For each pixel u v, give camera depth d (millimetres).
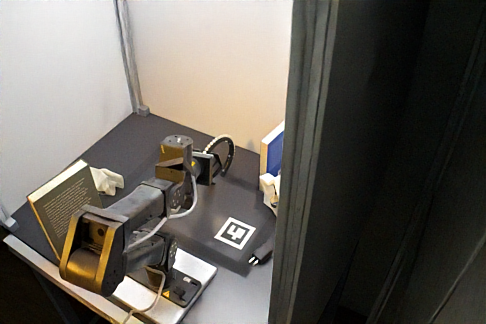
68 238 685
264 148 1146
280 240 497
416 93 1144
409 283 762
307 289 628
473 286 268
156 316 952
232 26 1129
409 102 1172
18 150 1134
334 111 388
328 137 402
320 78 341
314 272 627
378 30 446
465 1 930
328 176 465
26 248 1103
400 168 1324
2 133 1065
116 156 1364
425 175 1292
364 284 1762
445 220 578
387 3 444
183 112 1439
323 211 512
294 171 428
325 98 349
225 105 1321
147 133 1446
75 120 1295
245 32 1120
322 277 733
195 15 1167
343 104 411
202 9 1142
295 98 365
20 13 983
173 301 971
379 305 1535
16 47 1011
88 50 1238
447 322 303
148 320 963
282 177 432
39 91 1130
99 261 668
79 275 672
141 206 786
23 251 1095
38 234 1134
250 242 1127
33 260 1076
